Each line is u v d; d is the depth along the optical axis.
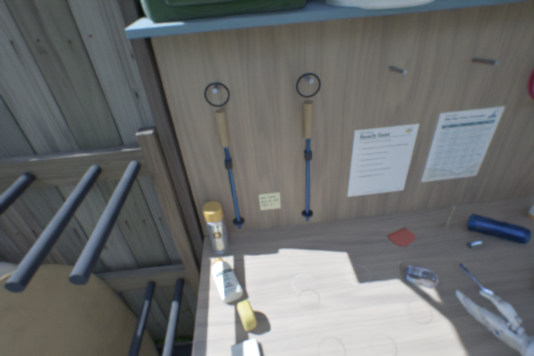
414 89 0.911
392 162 1.061
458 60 0.871
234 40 0.789
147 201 1.116
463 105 0.957
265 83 0.862
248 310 0.849
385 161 1.055
